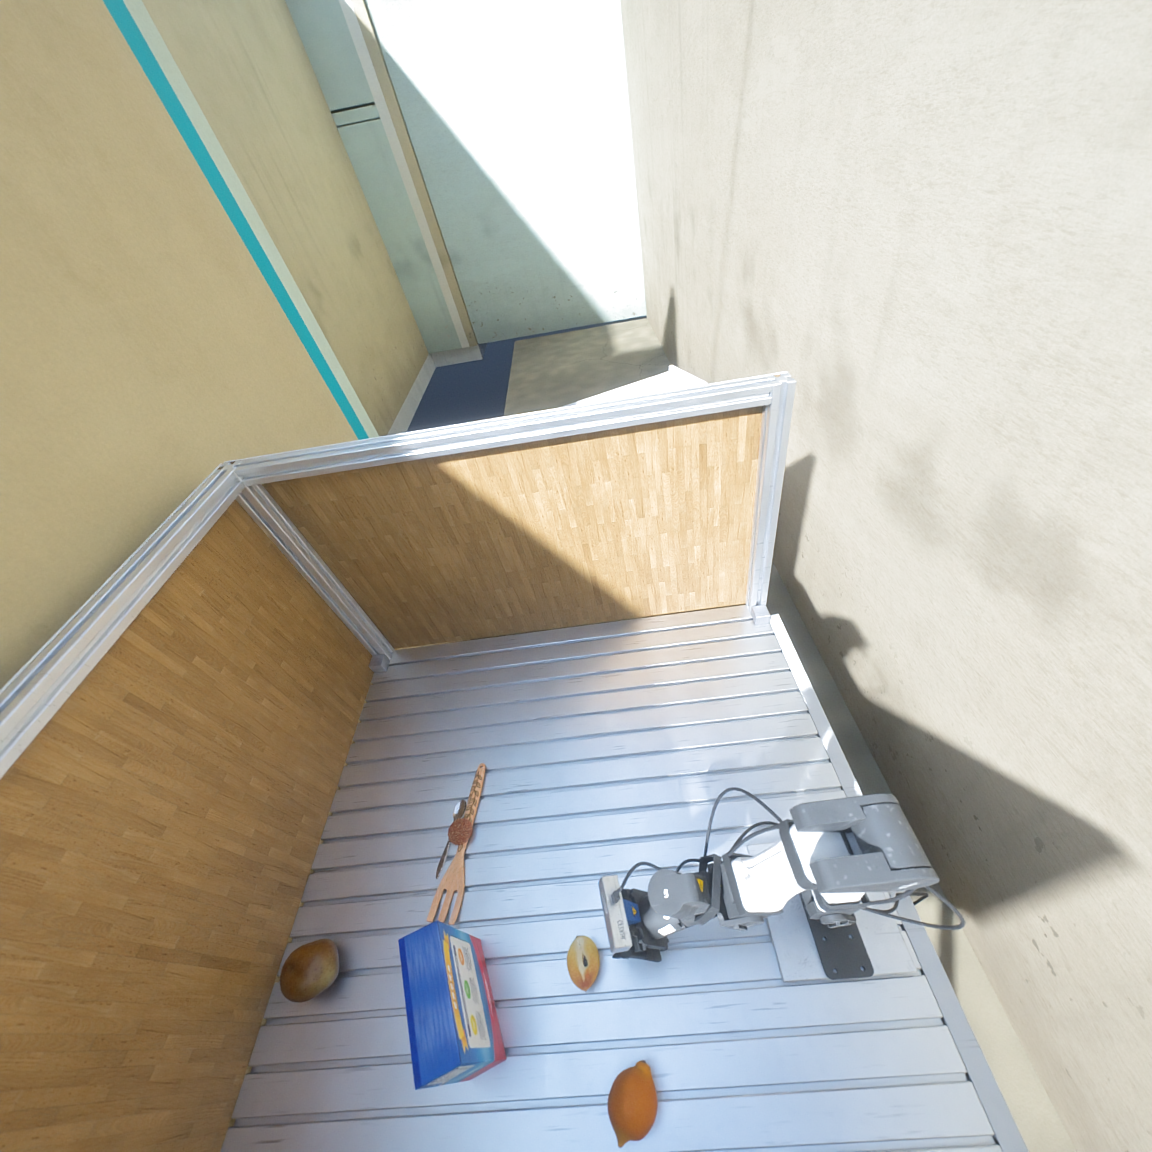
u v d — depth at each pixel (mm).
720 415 934
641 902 760
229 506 952
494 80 4303
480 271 5345
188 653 812
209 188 1163
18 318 721
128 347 886
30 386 721
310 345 1473
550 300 5590
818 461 1766
